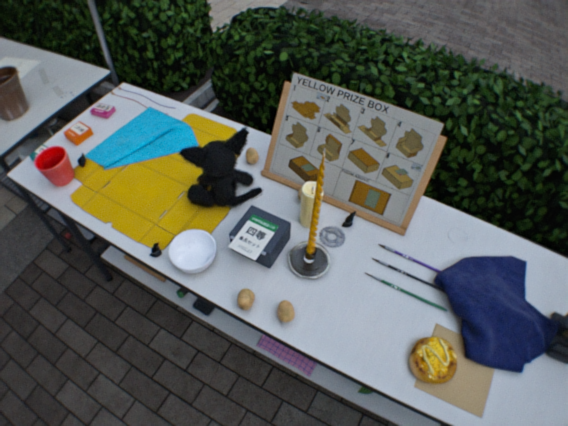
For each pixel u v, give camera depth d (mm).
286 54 1299
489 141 1106
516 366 780
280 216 1057
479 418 730
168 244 994
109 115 1319
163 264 958
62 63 1504
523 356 791
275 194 1106
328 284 931
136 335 1542
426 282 927
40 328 1537
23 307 1594
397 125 936
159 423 1331
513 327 812
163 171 1153
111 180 1129
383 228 1037
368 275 947
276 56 1316
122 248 985
